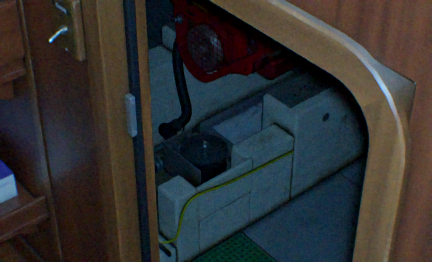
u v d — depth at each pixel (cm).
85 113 151.6
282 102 299.0
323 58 92.6
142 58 140.4
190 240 285.6
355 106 314.1
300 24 93.3
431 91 83.8
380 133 90.2
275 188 305.0
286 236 301.1
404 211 94.3
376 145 91.5
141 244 164.0
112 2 130.4
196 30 302.8
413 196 92.1
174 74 325.9
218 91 360.5
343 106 308.6
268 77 317.7
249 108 371.9
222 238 298.0
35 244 206.2
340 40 89.5
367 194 96.1
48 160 175.9
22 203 189.7
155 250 168.5
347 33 89.9
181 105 325.2
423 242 93.9
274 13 96.1
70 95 153.6
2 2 153.4
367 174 94.7
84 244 179.2
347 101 308.8
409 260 97.0
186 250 286.9
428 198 90.4
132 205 157.1
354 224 305.9
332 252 295.1
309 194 318.3
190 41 305.2
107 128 143.7
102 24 131.2
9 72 161.8
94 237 172.9
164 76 334.1
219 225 292.8
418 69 84.0
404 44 84.1
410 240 95.5
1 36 155.6
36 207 183.9
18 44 159.0
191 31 302.4
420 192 91.0
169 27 338.0
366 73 88.2
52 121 165.4
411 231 94.7
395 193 92.2
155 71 329.6
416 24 81.9
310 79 310.1
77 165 164.5
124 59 137.9
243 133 358.4
